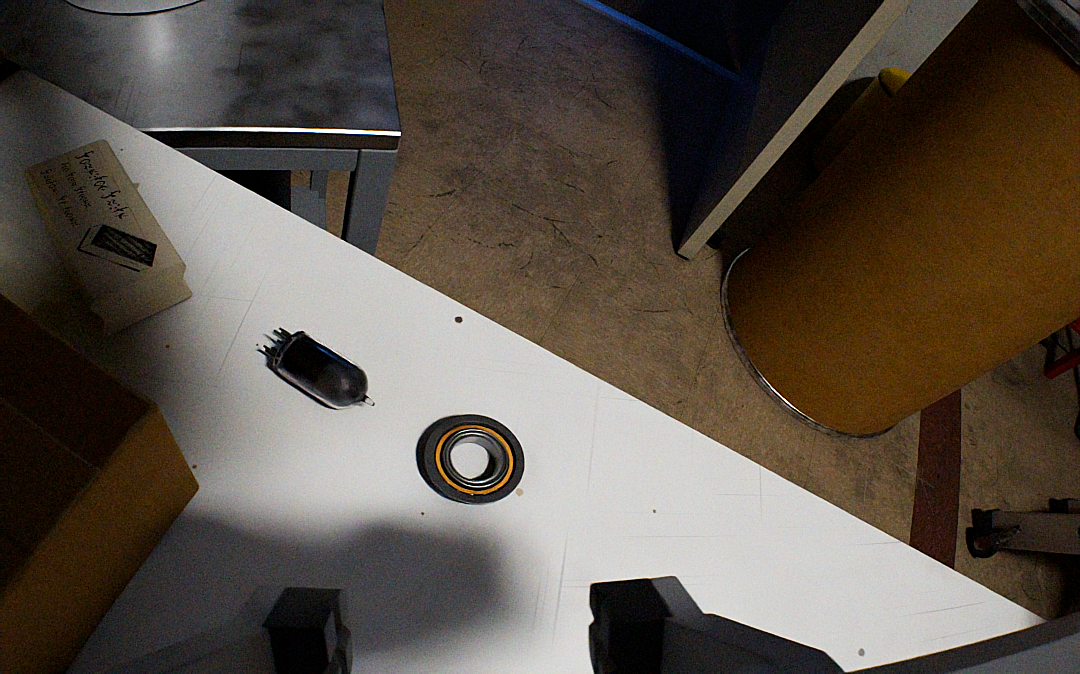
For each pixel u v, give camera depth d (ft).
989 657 0.181
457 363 0.790
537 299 4.096
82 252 0.609
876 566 0.821
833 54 3.218
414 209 4.182
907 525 4.078
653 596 0.316
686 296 4.533
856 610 0.773
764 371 4.246
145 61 1.180
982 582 4.024
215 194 0.809
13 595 0.333
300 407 0.697
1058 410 5.535
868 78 5.851
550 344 3.943
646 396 3.960
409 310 0.809
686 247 4.611
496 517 0.702
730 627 0.275
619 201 4.854
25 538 0.346
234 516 0.611
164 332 0.688
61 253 0.609
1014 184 2.514
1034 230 2.547
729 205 4.178
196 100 1.163
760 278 4.201
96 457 0.392
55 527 0.360
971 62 2.585
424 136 4.589
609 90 5.682
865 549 0.830
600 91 5.625
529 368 0.819
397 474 0.693
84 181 0.653
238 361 0.701
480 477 0.721
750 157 3.963
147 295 0.644
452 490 0.678
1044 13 2.121
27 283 0.656
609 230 4.643
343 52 1.372
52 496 0.367
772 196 5.595
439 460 0.695
